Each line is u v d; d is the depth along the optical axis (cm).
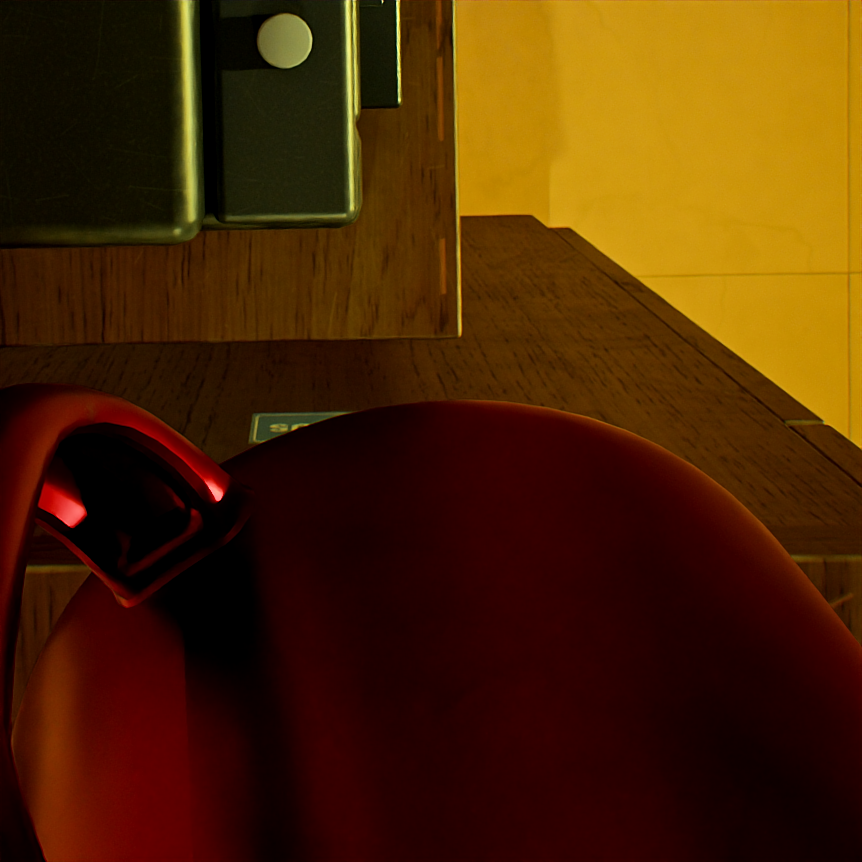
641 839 7.4
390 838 7.6
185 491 10.6
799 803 7.8
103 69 35.9
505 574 9.5
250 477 11.3
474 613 9.1
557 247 95.6
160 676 9.8
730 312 113.4
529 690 8.4
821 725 8.7
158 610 10.4
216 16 37.1
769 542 11.4
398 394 58.3
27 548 7.5
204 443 52.0
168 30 35.8
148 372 63.1
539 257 91.7
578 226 113.3
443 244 51.2
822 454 50.0
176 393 59.3
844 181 112.6
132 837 8.7
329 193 37.2
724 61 112.3
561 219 113.3
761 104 112.4
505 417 11.5
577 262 89.4
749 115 112.5
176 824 8.5
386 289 51.4
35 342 51.8
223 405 57.2
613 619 9.1
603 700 8.4
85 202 36.1
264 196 37.3
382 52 44.9
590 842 7.4
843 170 112.6
